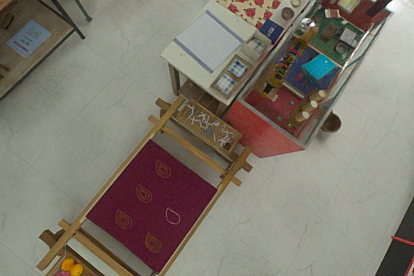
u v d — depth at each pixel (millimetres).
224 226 1976
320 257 1985
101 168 1995
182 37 1484
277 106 1545
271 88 1155
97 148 2027
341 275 1968
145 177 1433
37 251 1827
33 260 1812
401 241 1979
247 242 1964
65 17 1909
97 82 2150
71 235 1319
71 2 2299
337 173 2150
